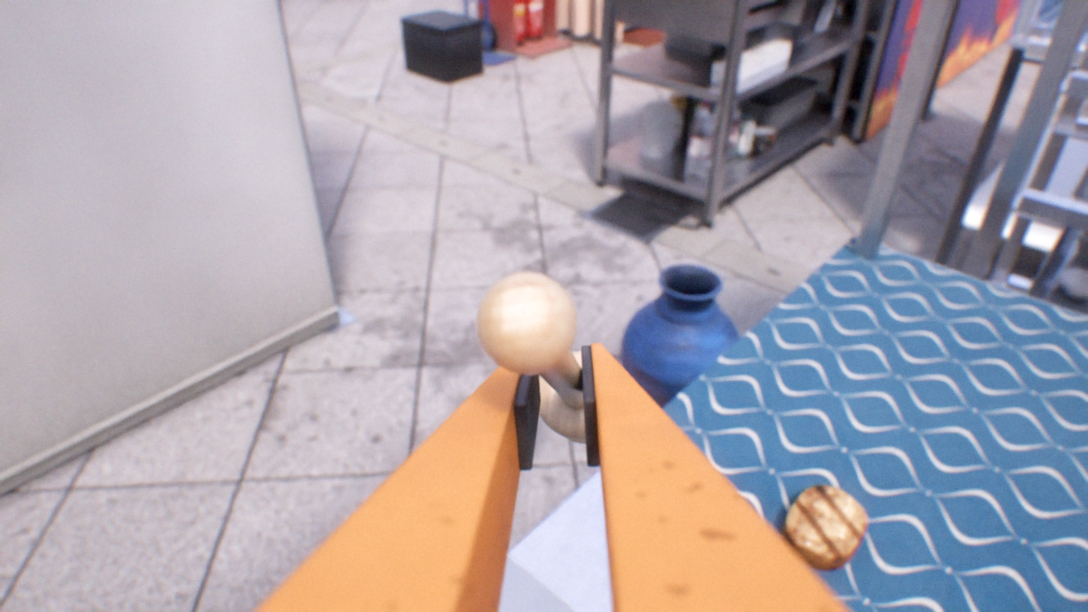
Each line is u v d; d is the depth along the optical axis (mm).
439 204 2870
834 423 598
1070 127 1117
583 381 116
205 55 1574
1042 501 528
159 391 1810
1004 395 627
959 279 787
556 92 4057
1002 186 856
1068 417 603
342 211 2819
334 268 2458
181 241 1697
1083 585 468
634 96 4003
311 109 3815
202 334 1839
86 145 1457
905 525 510
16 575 1451
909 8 3151
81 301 1570
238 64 1639
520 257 2524
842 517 495
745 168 2833
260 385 1947
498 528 82
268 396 1913
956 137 3513
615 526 66
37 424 1605
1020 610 454
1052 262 1043
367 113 3761
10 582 1435
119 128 1495
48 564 1470
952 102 3959
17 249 1430
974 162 2145
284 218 1895
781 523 512
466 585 60
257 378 1972
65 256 1507
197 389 1896
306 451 1744
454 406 1881
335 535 68
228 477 1673
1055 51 764
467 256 2529
